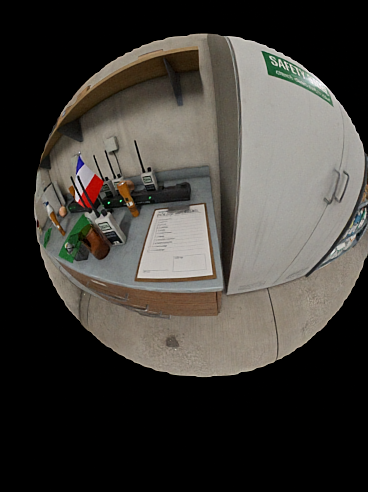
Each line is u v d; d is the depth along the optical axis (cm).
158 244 39.0
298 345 31.0
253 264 59.1
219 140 59.4
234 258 53.8
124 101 47.3
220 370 34.7
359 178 28.3
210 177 78.6
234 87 20.7
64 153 55.5
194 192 62.8
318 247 57.9
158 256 35.5
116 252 37.2
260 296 91.0
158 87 45.8
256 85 17.7
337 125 18.6
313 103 17.3
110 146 59.1
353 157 23.3
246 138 25.0
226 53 15.9
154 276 30.3
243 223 40.5
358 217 48.8
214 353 54.4
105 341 38.6
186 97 50.7
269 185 32.2
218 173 77.1
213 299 37.7
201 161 72.3
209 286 28.1
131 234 43.8
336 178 30.0
